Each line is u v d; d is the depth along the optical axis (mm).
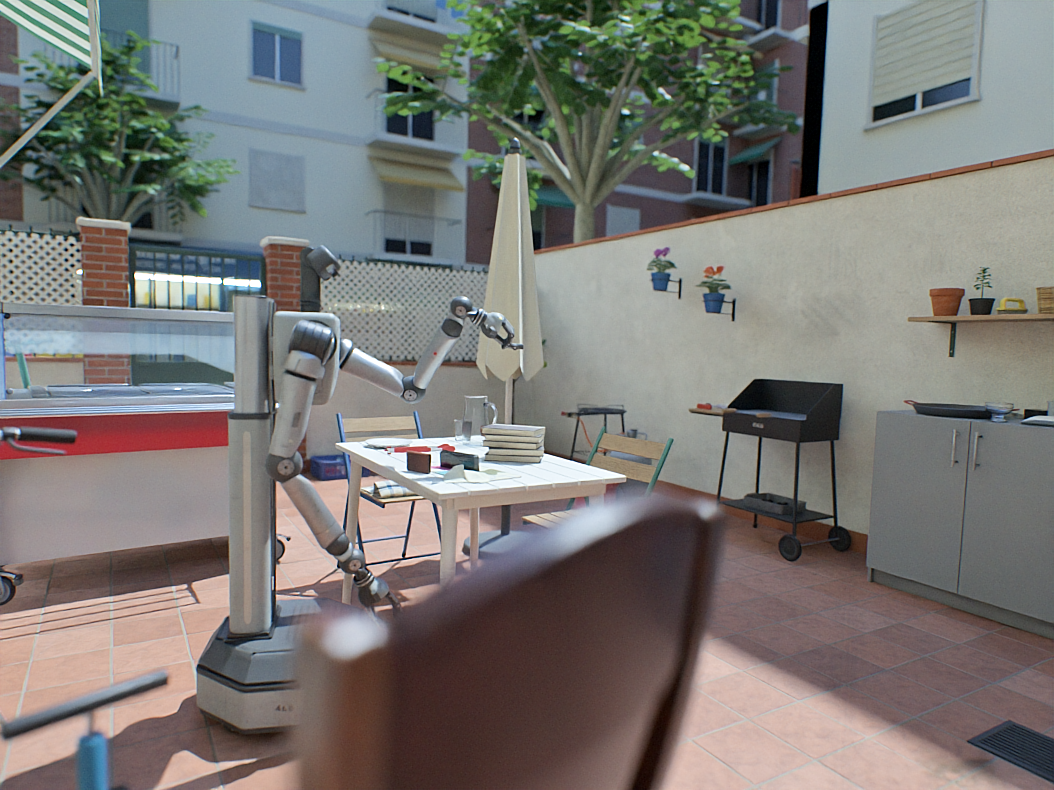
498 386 7025
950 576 3206
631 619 509
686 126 8184
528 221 3806
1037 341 3293
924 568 3309
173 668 2440
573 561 451
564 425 6749
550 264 6912
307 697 379
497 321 2351
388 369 2439
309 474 6053
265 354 2065
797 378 4448
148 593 3148
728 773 1920
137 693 1071
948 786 1887
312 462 5999
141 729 2055
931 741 2107
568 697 473
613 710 515
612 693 509
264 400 2072
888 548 3461
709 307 4746
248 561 2076
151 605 3006
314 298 2139
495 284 3758
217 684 2018
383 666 383
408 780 418
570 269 6614
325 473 5784
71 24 3714
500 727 442
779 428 3992
